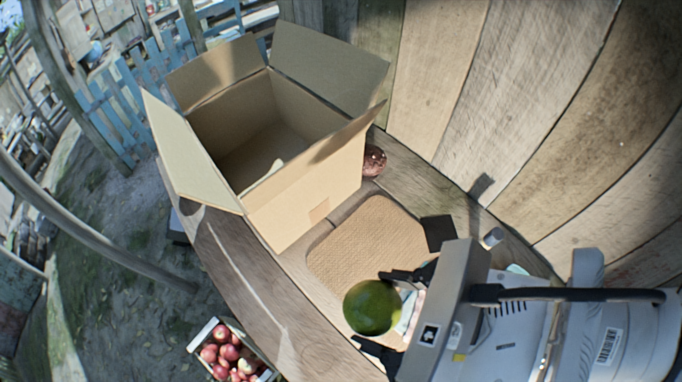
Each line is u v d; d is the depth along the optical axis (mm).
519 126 352
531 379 89
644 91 126
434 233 494
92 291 1040
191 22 1252
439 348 100
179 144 303
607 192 255
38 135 1526
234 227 498
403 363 110
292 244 483
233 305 412
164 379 852
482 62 334
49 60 489
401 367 109
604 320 71
